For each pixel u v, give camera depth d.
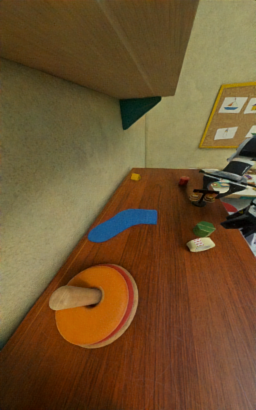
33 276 0.224
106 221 0.378
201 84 0.852
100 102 0.359
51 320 0.196
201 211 0.403
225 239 0.309
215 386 0.142
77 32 0.109
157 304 0.207
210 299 0.210
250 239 0.584
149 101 0.472
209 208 0.414
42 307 0.211
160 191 0.523
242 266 0.253
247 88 0.823
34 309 0.209
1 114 0.151
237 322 0.185
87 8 0.086
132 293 0.195
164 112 1.017
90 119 0.324
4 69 0.148
